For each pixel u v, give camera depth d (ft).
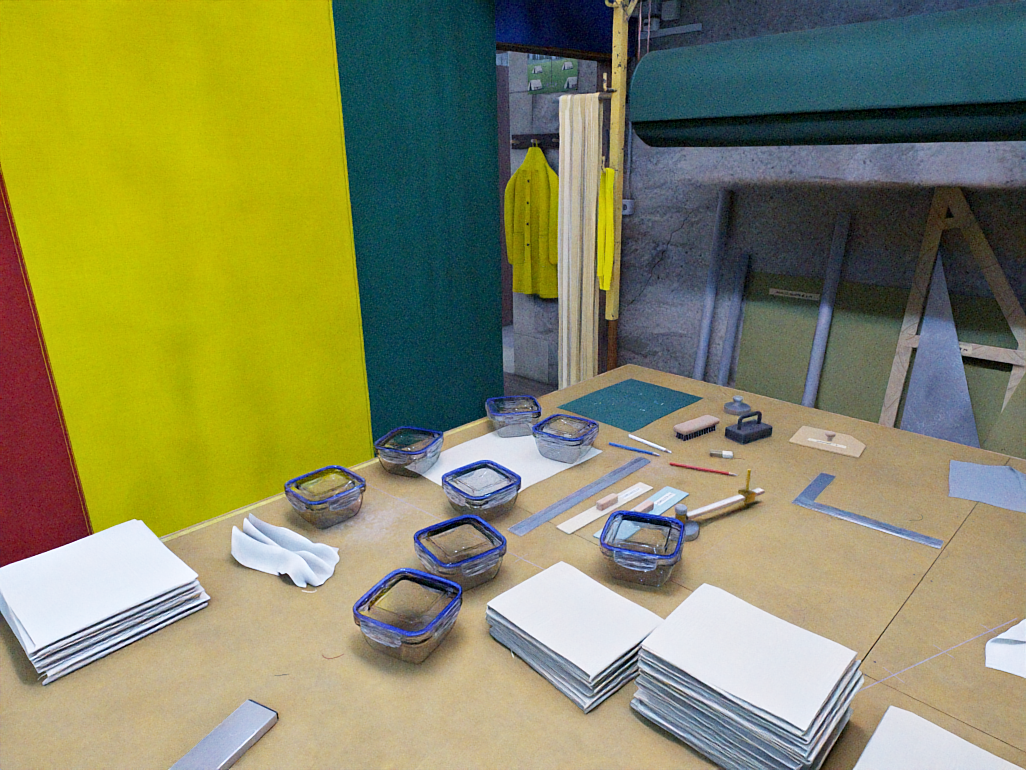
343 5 8.308
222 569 4.477
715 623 3.229
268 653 3.712
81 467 7.387
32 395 6.921
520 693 3.403
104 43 6.664
